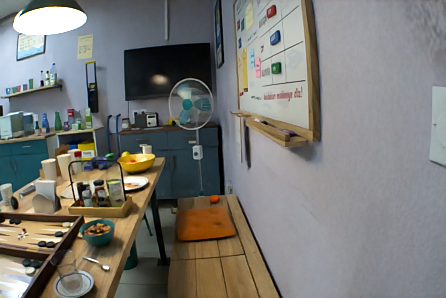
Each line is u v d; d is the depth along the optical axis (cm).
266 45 81.3
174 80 276.2
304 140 54.6
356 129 38.6
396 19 24.5
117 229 73.4
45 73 260.9
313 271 56.0
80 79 269.4
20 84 257.4
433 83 20.6
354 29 34.8
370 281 32.7
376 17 28.5
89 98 270.0
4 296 32.8
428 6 18.2
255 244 115.9
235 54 137.8
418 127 24.1
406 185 26.7
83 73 268.6
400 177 28.0
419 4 19.5
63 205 89.8
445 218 19.2
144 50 266.1
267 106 87.6
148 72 271.2
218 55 233.4
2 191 81.5
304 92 56.0
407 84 25.2
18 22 73.1
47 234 64.3
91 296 42.3
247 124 92.8
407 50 24.0
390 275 27.9
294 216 70.2
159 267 165.5
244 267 98.6
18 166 226.6
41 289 40.1
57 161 128.8
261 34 85.6
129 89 272.1
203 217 140.4
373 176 34.3
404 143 27.0
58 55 259.4
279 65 69.2
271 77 79.9
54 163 111.9
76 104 274.2
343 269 42.0
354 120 39.0
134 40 269.6
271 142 90.2
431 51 19.9
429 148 22.4
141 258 175.7
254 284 87.3
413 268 23.3
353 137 39.7
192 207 162.5
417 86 23.5
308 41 48.7
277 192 86.1
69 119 276.1
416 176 24.8
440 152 19.8
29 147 225.2
